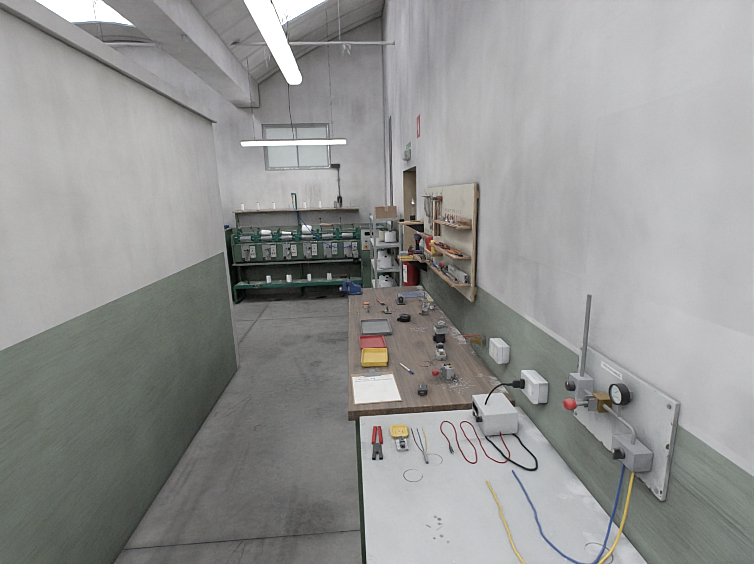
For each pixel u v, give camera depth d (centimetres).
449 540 109.4
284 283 715.3
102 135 215.9
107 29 631.5
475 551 105.9
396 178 591.8
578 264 126.6
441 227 300.6
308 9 562.5
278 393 386.2
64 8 565.1
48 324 171.9
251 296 772.8
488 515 117.5
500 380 199.9
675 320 89.3
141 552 215.4
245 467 281.2
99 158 212.4
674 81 86.7
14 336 154.5
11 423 151.4
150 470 249.9
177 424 289.9
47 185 174.8
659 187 92.2
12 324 153.8
